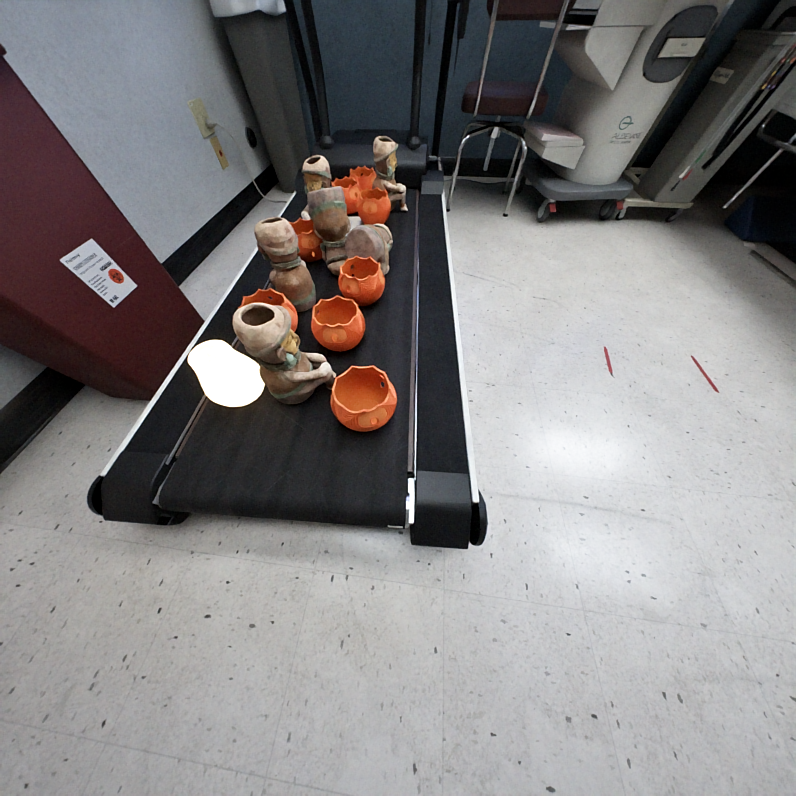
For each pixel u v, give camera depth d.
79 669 0.479
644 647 0.487
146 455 0.518
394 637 0.499
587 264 1.199
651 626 0.503
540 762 0.415
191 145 1.136
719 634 0.496
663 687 0.459
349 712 0.446
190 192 1.154
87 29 0.767
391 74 1.474
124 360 0.668
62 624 0.514
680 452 0.696
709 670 0.470
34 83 0.677
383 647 0.491
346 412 0.467
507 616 0.514
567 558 0.566
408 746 0.425
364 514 0.468
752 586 0.536
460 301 1.059
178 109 1.062
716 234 1.339
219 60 1.234
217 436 0.549
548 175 1.375
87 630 0.509
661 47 1.006
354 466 0.510
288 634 0.503
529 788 0.401
